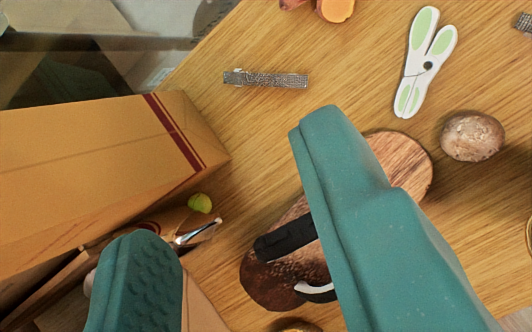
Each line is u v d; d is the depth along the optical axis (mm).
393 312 56
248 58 514
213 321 590
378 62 460
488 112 431
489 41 418
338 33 470
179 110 526
